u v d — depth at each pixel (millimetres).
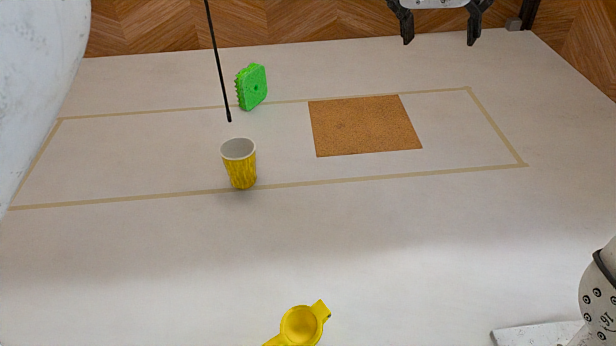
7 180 166
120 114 1145
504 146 985
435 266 745
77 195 913
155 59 1382
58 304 715
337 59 1337
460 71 1252
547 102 1114
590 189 872
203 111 1141
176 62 1361
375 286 719
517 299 691
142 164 983
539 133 1017
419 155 972
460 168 933
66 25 168
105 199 900
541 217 820
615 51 1086
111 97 1213
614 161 933
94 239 819
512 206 844
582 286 392
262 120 1100
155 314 695
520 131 1026
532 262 744
